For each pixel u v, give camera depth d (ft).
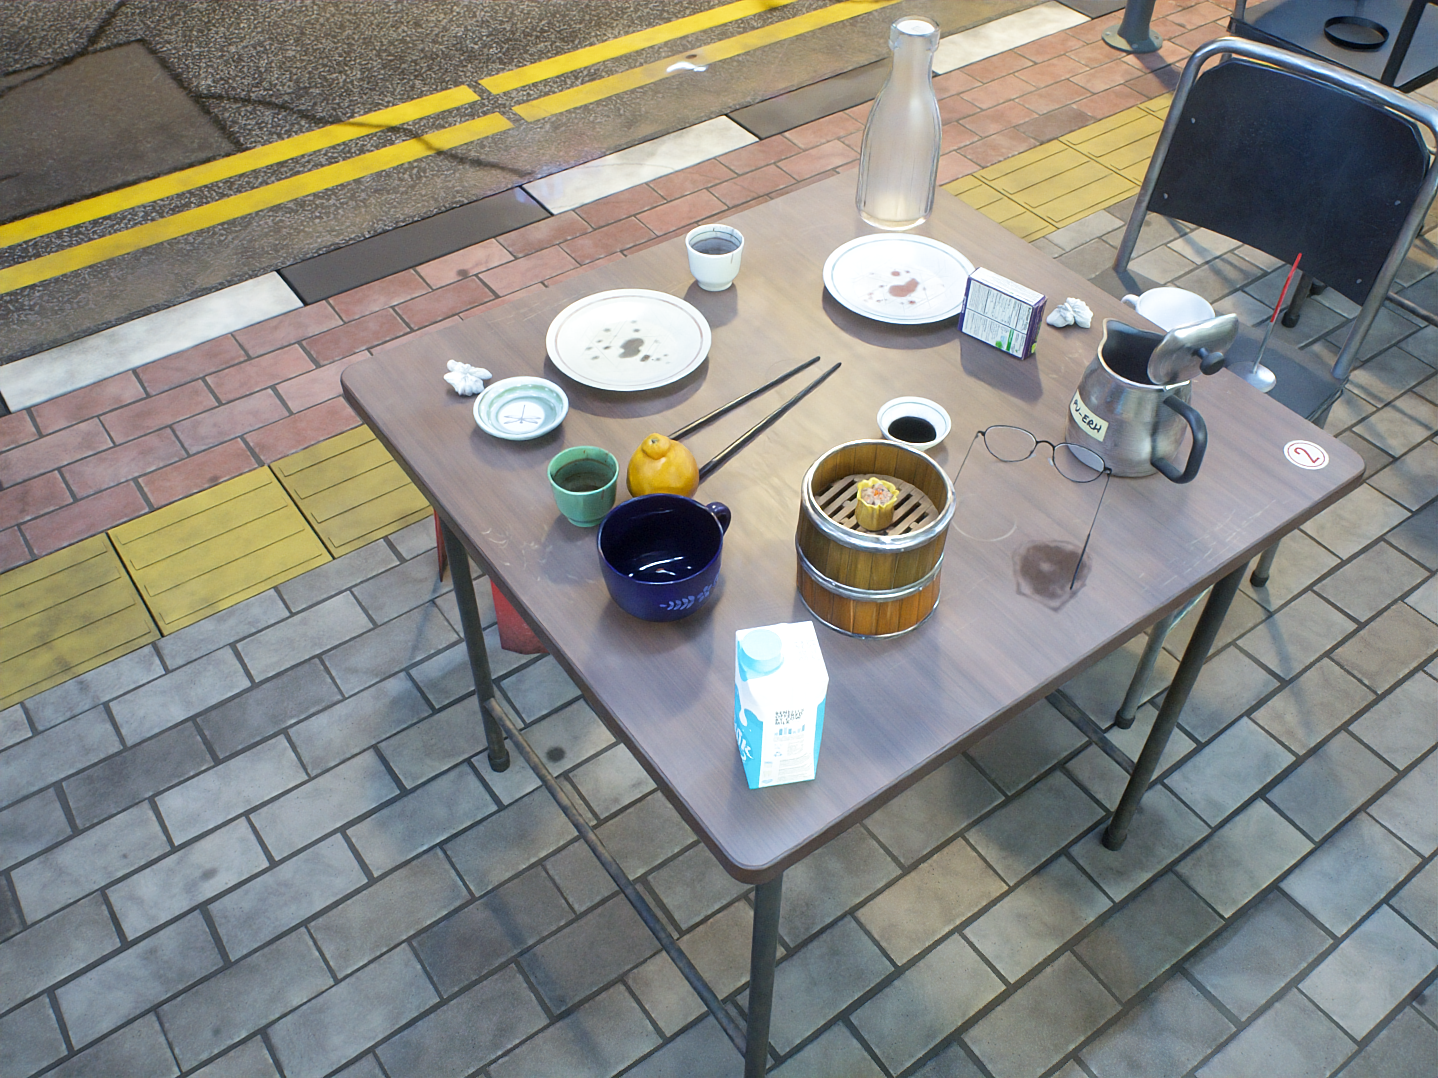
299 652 6.766
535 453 4.225
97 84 11.051
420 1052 5.309
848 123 10.750
